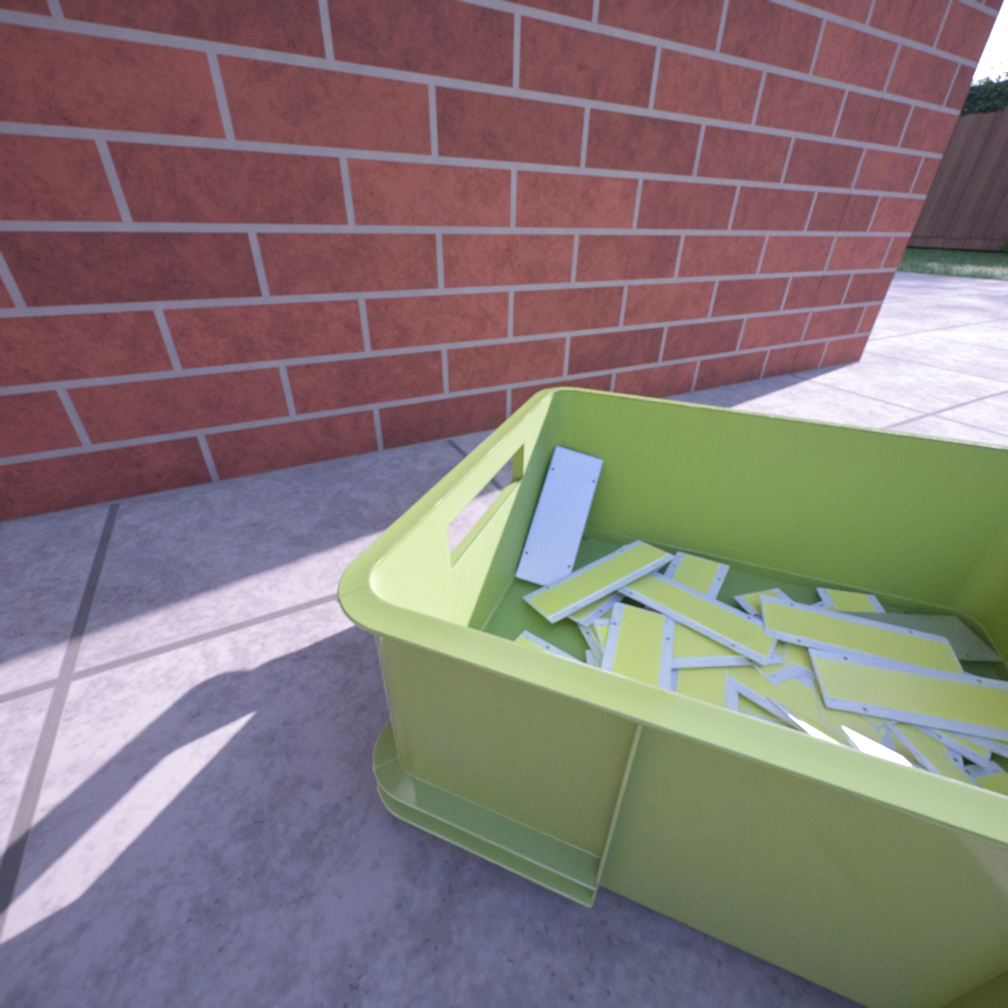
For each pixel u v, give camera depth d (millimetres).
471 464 318
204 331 557
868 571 438
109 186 466
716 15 671
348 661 393
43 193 447
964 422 903
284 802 298
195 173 491
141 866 267
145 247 499
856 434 390
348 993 226
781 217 908
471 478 312
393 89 536
